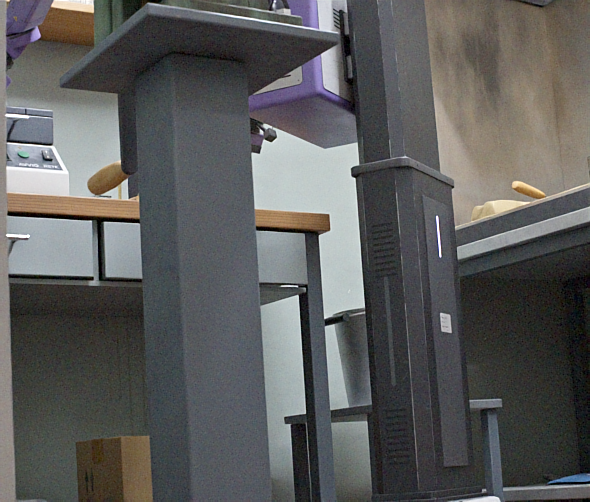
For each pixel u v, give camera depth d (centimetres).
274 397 314.1
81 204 241.3
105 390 290.3
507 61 379.2
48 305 263.6
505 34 381.0
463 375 218.7
